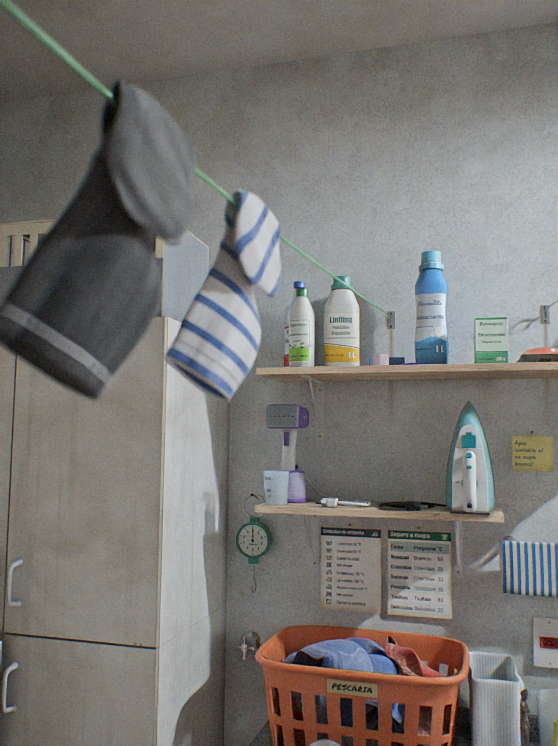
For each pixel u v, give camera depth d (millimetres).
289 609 1905
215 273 650
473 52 1911
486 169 1871
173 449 1630
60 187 2241
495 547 1774
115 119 433
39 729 1586
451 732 1475
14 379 1693
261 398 1985
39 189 2263
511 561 1708
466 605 1780
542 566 1688
